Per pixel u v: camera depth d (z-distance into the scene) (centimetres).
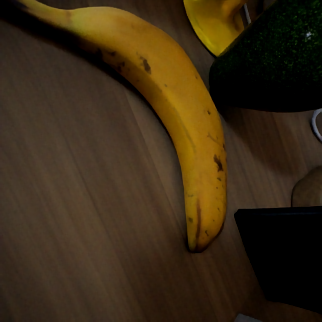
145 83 12.7
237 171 20.1
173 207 15.1
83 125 12.1
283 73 12.8
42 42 11.5
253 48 13.6
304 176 28.8
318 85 12.5
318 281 15.7
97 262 11.5
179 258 14.8
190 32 18.8
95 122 12.5
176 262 14.6
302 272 16.3
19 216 9.8
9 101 10.2
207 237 14.0
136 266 12.8
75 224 11.1
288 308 22.1
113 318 11.6
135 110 14.3
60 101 11.5
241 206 19.7
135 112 14.3
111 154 12.9
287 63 12.4
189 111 13.2
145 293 12.9
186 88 13.0
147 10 16.1
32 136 10.5
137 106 14.4
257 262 18.8
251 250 18.7
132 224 13.1
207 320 15.5
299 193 25.1
